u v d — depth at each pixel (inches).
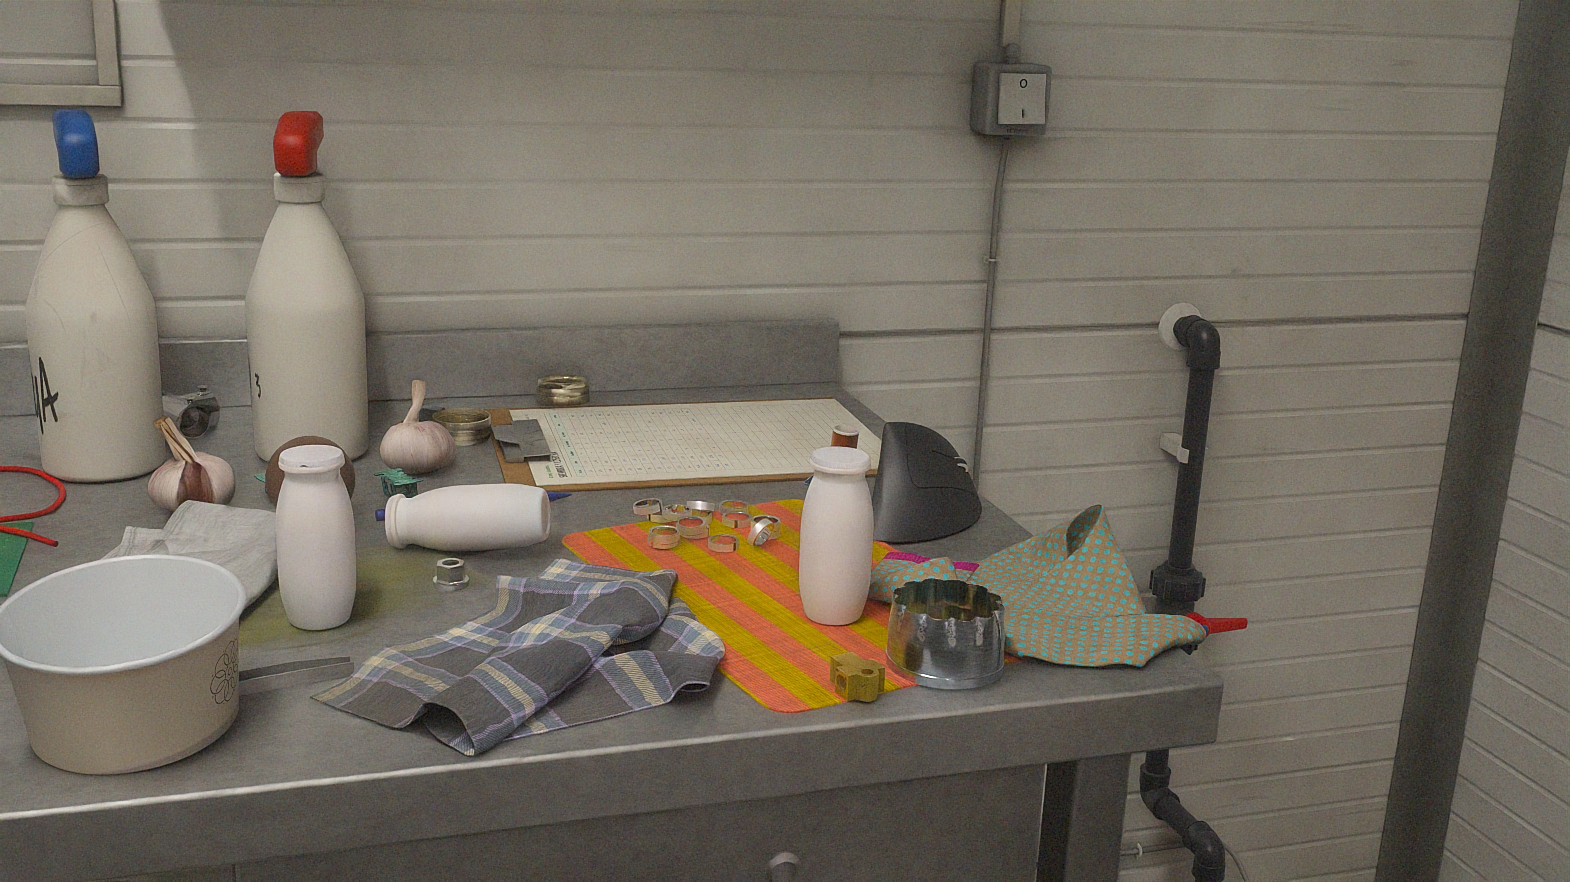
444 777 30.03
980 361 62.09
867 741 32.68
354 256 53.71
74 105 49.40
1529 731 69.05
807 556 36.67
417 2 52.02
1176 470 66.37
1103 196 61.65
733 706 32.94
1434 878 75.36
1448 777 74.07
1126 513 66.22
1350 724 73.36
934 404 62.02
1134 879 72.09
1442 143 65.70
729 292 58.16
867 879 35.32
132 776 29.18
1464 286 68.15
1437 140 65.59
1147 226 62.62
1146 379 64.64
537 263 55.68
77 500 43.61
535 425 51.00
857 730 32.53
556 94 54.20
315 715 31.81
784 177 57.51
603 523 43.48
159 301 52.28
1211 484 67.11
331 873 31.34
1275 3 61.51
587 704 32.64
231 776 29.32
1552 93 65.89
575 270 56.16
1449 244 67.28
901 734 32.88
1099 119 60.66
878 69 57.42
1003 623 34.46
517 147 54.32
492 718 30.79
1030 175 60.45
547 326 56.43
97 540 40.73
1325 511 69.36
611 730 31.68
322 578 35.18
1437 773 74.79
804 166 57.62
